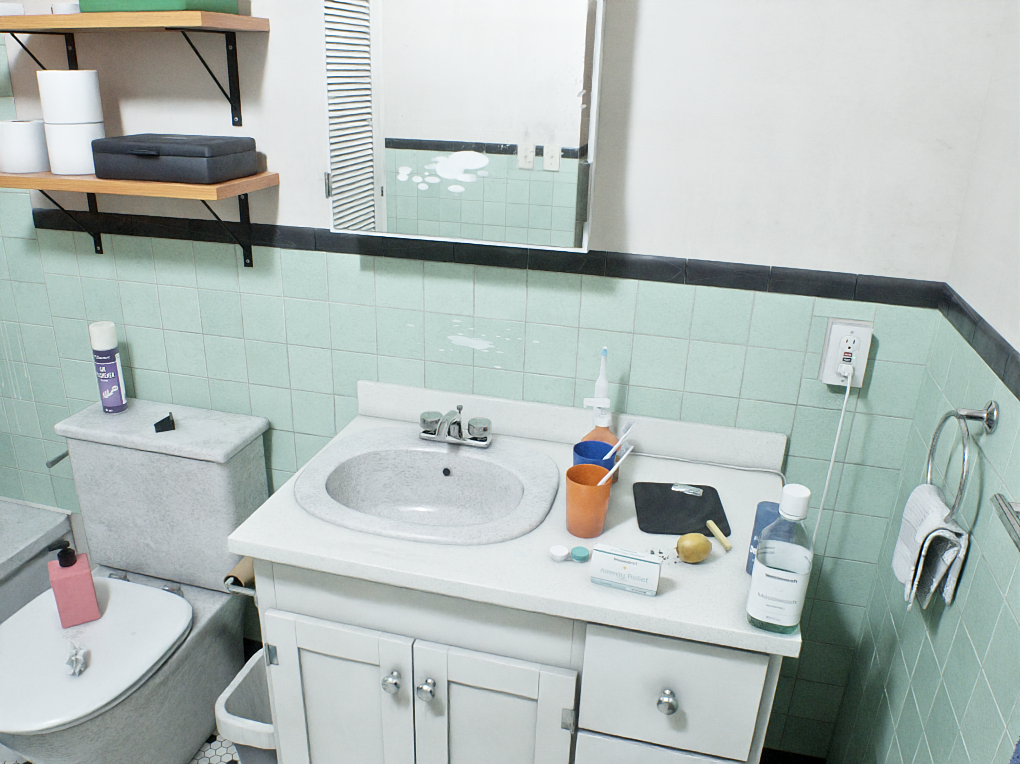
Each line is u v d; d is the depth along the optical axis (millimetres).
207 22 1346
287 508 1396
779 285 1464
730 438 1574
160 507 1792
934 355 1400
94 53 1651
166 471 1748
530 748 1348
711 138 1409
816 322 1473
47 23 1403
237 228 1708
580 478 1367
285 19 1524
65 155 1541
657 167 1450
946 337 1343
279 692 1445
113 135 1710
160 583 1871
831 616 1684
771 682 1192
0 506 2179
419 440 1636
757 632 1119
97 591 1753
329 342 1754
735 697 1195
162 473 1754
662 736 1257
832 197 1392
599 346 1599
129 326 1879
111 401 1823
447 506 1625
